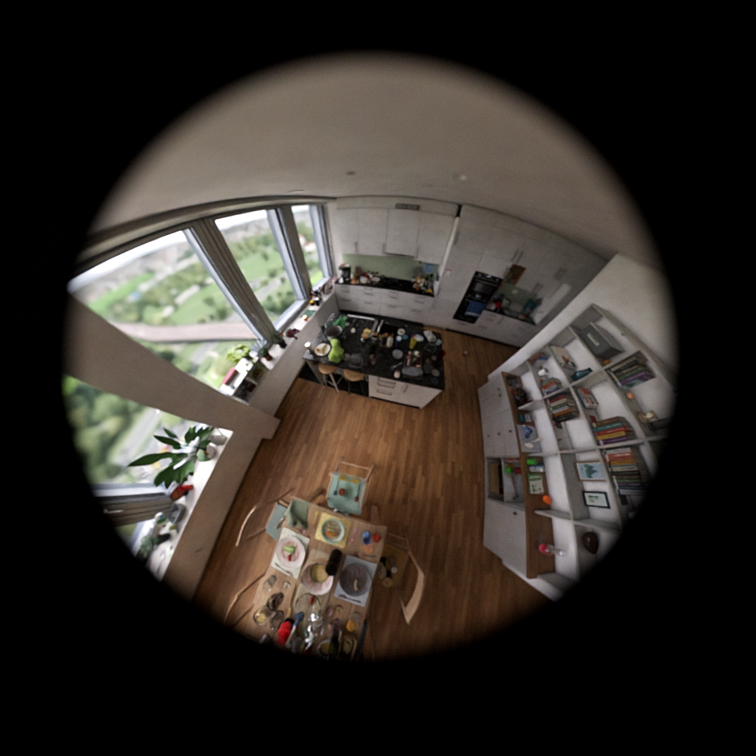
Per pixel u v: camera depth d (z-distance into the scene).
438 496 1.467
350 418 2.170
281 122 0.159
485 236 1.666
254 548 0.977
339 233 2.464
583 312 0.788
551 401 1.042
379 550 0.750
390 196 1.796
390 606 0.690
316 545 0.755
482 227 1.587
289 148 0.281
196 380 0.844
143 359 0.485
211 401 0.984
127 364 0.405
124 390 0.391
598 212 0.250
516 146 0.171
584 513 0.451
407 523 1.289
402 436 1.999
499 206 1.017
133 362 0.434
